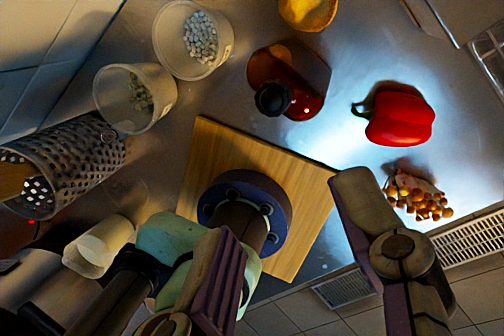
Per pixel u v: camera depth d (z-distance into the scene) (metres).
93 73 0.547
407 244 0.058
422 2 0.297
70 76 0.560
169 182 0.617
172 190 0.624
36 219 0.496
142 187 0.641
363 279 1.660
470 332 1.639
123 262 0.439
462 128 0.440
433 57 0.410
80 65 0.553
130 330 0.905
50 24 0.405
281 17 0.433
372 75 0.438
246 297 0.418
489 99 0.416
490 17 0.278
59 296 0.655
